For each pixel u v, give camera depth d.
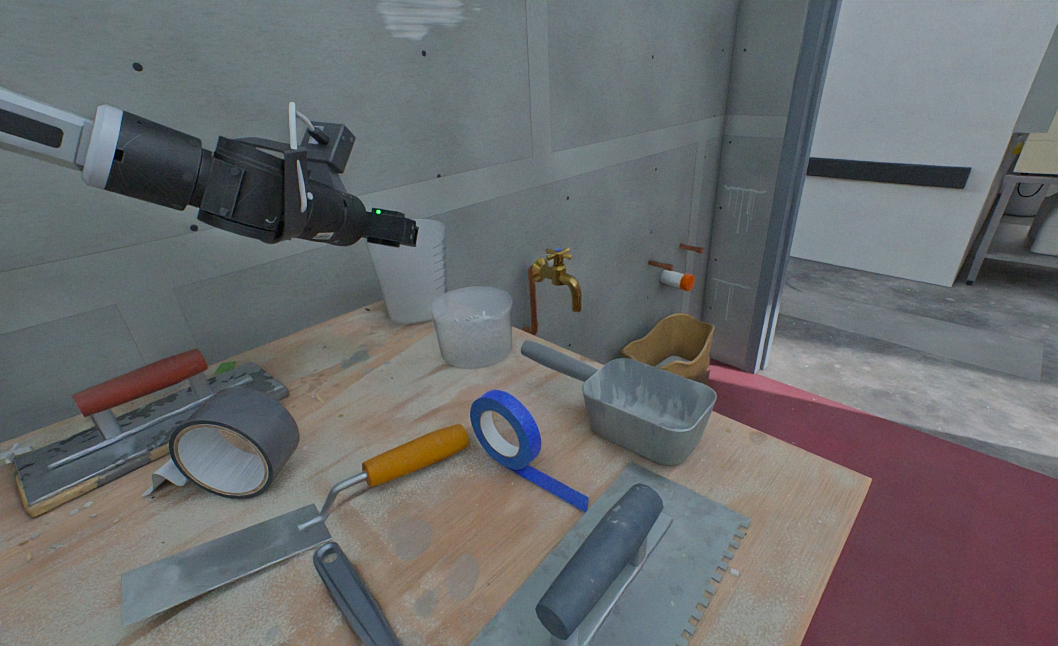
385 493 0.456
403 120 0.826
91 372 0.619
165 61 0.586
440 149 0.895
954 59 2.262
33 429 0.596
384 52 0.770
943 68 2.296
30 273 0.555
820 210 2.854
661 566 0.376
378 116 0.793
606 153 1.252
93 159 0.327
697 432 0.460
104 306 0.609
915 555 1.226
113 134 0.330
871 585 1.161
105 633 0.353
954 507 1.348
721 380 1.924
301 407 0.582
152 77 0.582
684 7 1.319
